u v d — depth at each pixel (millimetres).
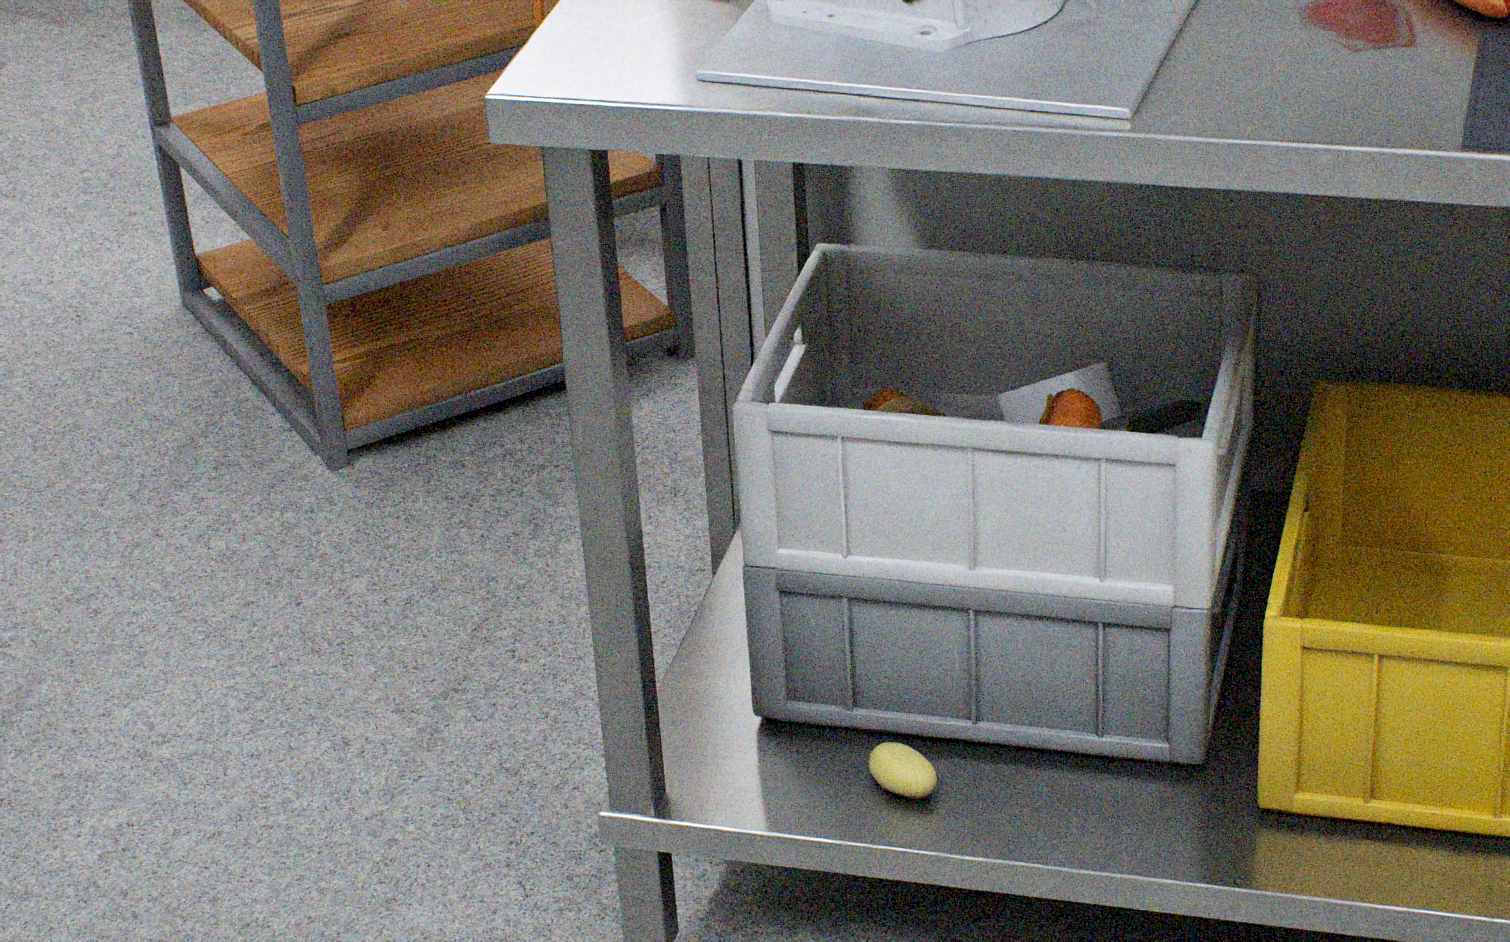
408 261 3429
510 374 3570
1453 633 2413
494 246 3474
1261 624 2788
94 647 3220
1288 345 2940
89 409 3656
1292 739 2496
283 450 3548
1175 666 2548
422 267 3439
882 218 2979
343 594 3281
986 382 2788
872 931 2759
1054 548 2525
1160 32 2237
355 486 3471
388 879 2861
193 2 3502
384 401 3503
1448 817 2497
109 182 4194
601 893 2826
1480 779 2478
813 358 2749
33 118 4391
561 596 3254
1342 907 2454
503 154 3602
